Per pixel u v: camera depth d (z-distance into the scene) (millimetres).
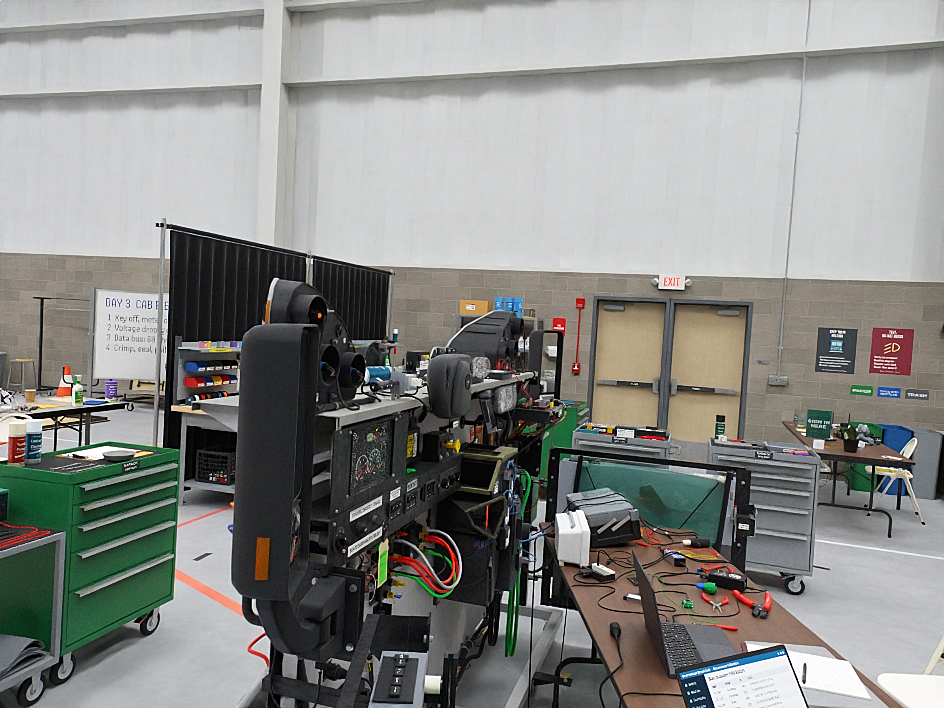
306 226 11259
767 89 9116
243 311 7060
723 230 9351
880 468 7348
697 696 1572
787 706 1664
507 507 2674
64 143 12673
